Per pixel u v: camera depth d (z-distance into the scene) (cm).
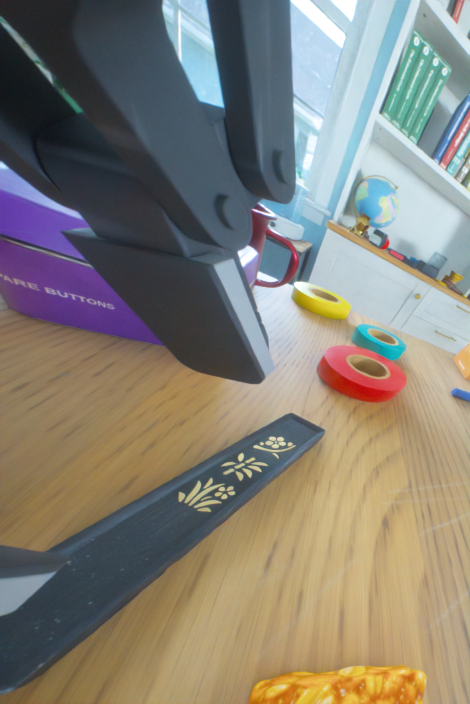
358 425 15.1
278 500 9.4
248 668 6.0
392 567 9.5
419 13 72.7
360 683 5.9
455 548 11.5
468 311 133.4
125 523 6.4
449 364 35.1
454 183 101.0
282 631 6.8
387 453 14.4
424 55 76.8
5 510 6.1
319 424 13.6
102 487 7.3
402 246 138.4
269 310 21.5
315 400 15.1
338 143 104.0
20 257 8.6
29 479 6.8
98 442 8.2
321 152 111.7
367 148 102.1
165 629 5.9
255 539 8.1
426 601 9.1
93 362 10.2
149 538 6.4
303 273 145.7
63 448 7.6
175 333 5.2
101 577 5.6
